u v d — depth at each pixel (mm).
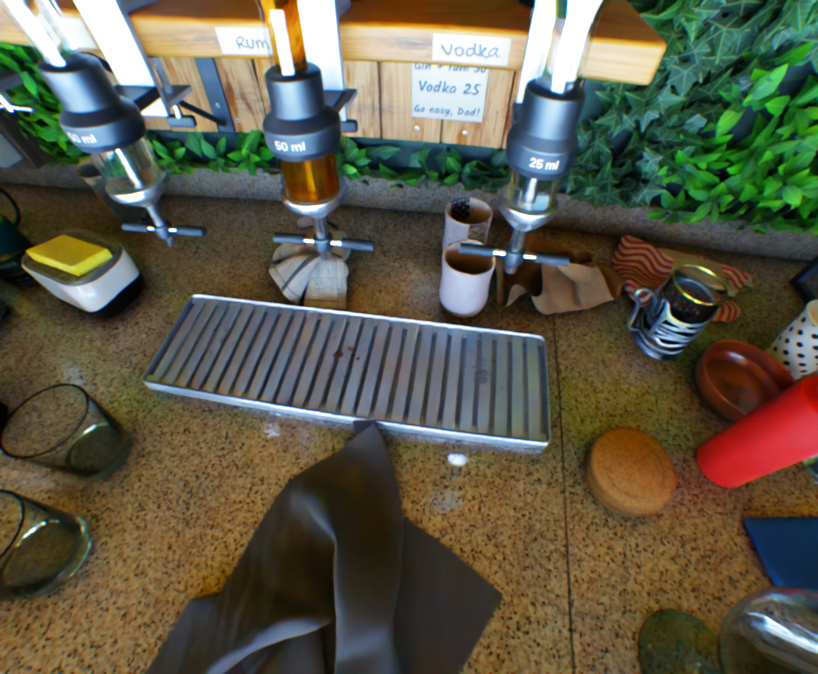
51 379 493
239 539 383
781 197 548
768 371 491
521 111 245
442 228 687
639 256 614
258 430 458
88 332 542
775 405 340
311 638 324
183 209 724
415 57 284
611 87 487
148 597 349
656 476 402
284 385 473
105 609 343
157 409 470
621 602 352
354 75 543
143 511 396
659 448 421
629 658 326
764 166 523
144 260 636
